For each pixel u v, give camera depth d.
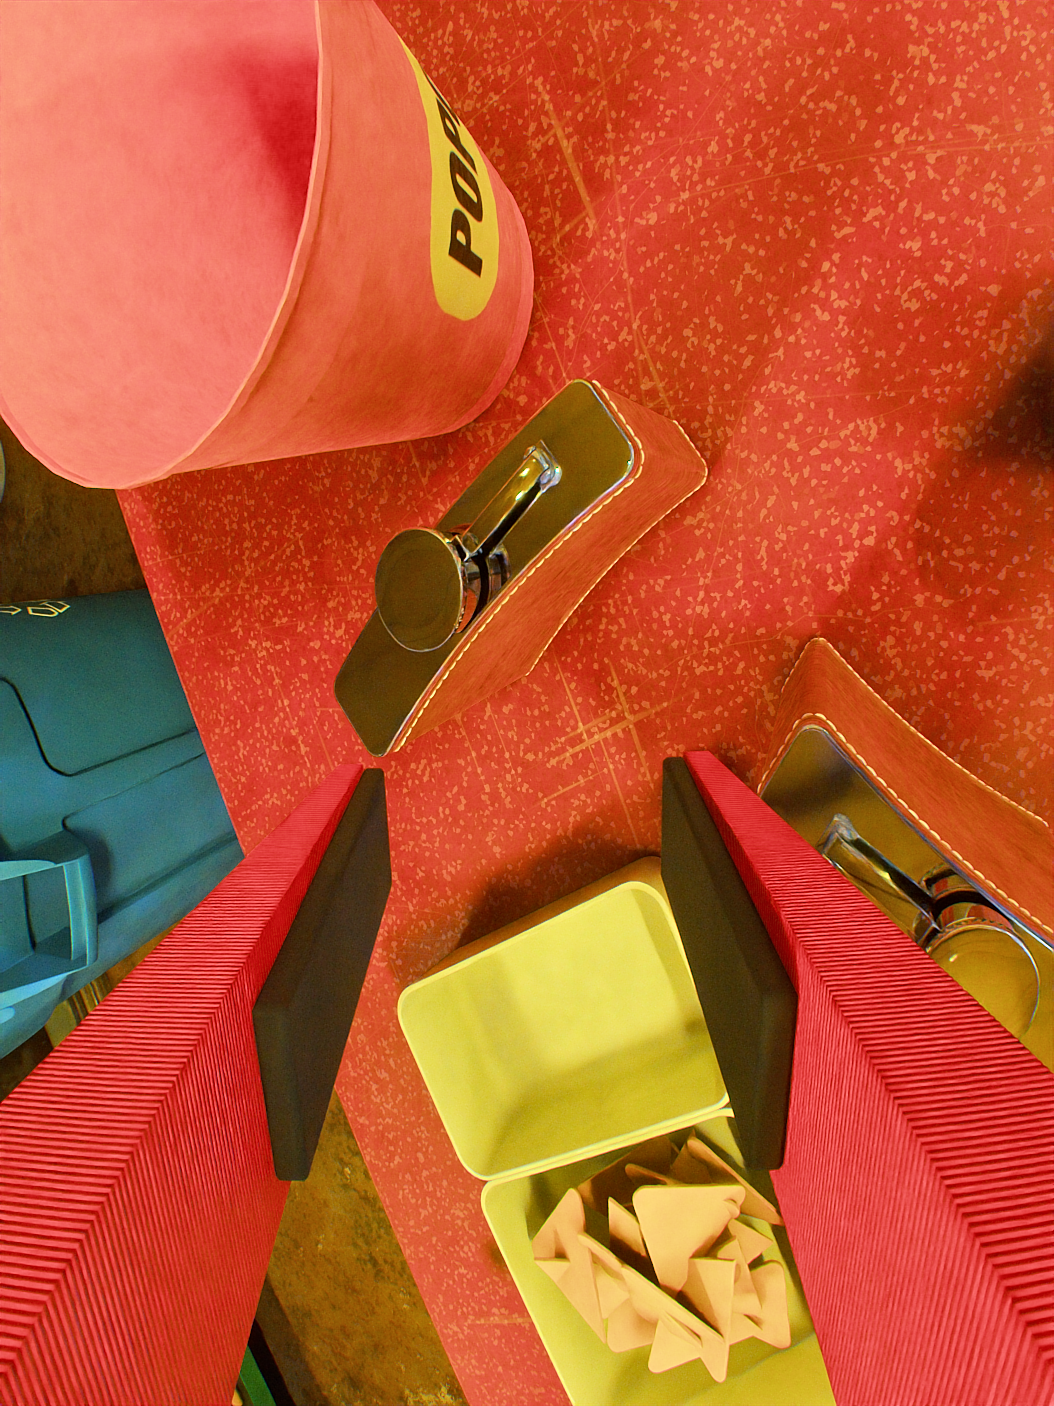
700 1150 0.290
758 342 0.261
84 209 0.216
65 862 0.946
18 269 0.200
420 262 0.193
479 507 0.186
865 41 0.232
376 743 0.207
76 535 1.698
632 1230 0.285
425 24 0.288
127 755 1.153
